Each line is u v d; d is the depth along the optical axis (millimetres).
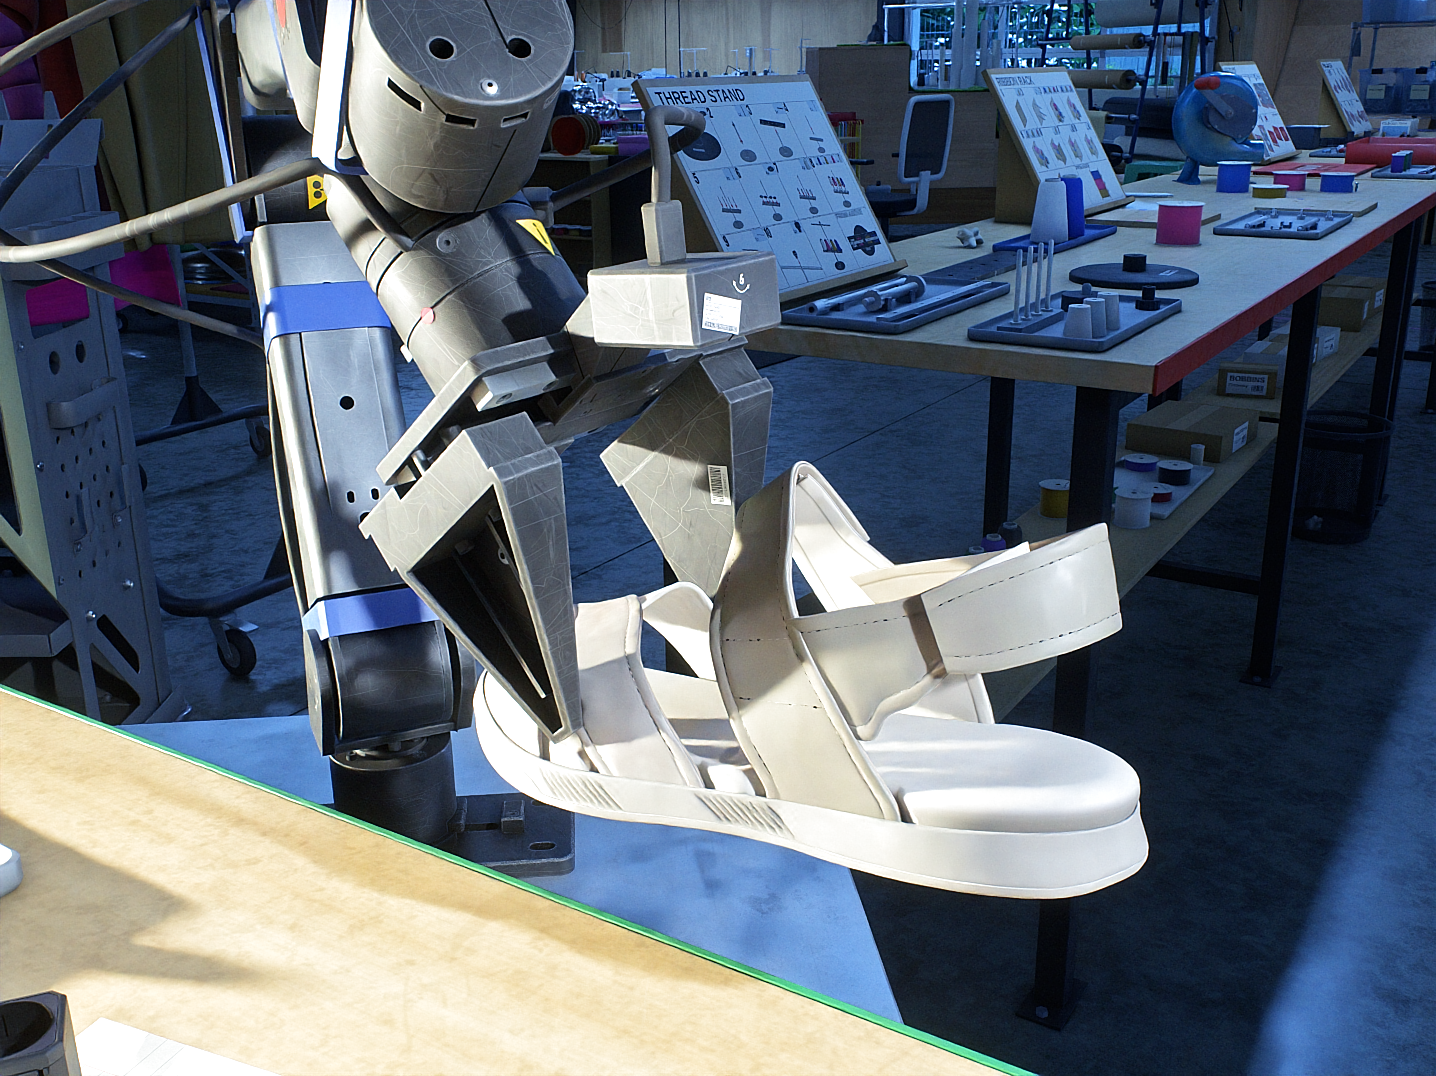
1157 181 3603
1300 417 2578
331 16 431
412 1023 472
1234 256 2244
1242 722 2578
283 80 594
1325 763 2425
